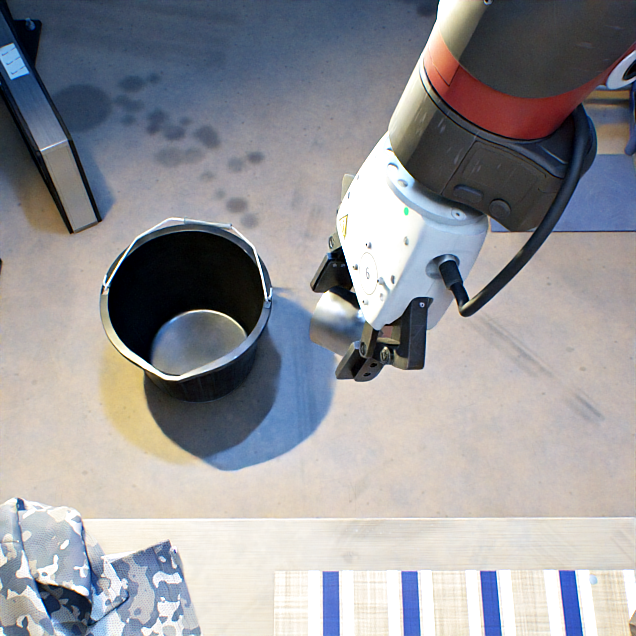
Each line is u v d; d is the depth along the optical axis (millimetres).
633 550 954
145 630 920
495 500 1910
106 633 919
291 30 2468
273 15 2492
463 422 1984
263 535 963
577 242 2177
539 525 965
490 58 442
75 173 2029
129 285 1901
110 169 2277
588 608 927
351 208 614
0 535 943
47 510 982
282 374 2036
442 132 489
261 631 921
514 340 2068
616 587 936
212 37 2459
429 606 929
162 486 1928
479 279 2136
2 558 933
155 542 961
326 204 2228
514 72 441
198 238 1899
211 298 2060
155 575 942
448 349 2059
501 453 1954
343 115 2344
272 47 2443
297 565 949
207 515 1901
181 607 930
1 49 2041
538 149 486
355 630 919
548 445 1961
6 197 2243
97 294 2126
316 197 2237
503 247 2173
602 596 932
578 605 928
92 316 2101
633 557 950
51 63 2425
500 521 968
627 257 2158
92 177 2267
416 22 2477
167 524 969
